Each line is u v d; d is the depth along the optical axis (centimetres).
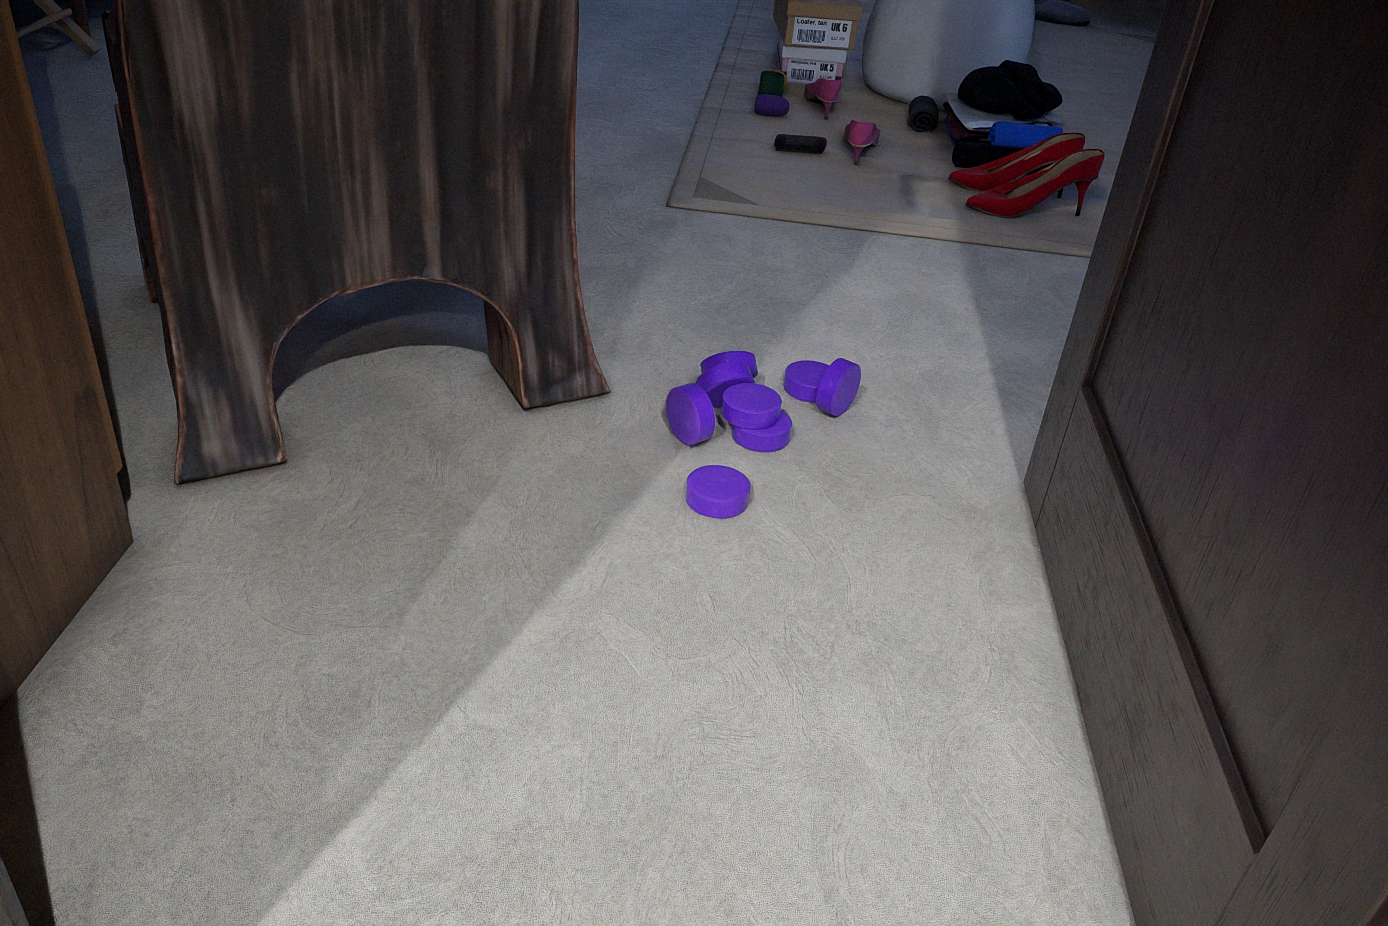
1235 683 90.4
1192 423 105.1
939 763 116.4
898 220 235.7
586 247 213.5
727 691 122.3
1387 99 78.4
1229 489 95.7
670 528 144.9
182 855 100.4
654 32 347.4
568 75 146.2
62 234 113.8
